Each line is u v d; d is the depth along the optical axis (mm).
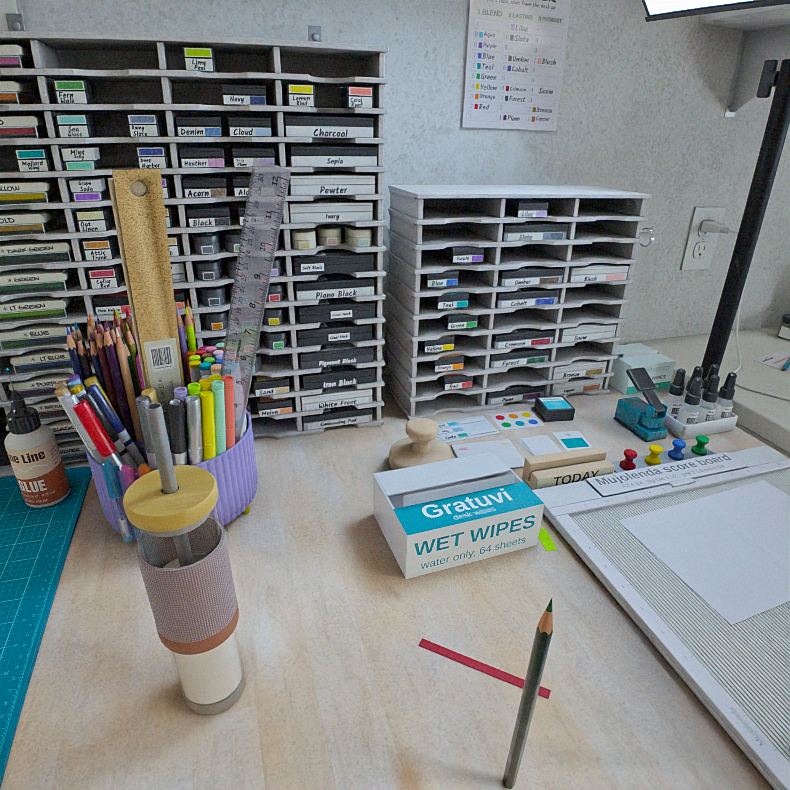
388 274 742
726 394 702
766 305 1086
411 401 716
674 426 705
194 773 319
